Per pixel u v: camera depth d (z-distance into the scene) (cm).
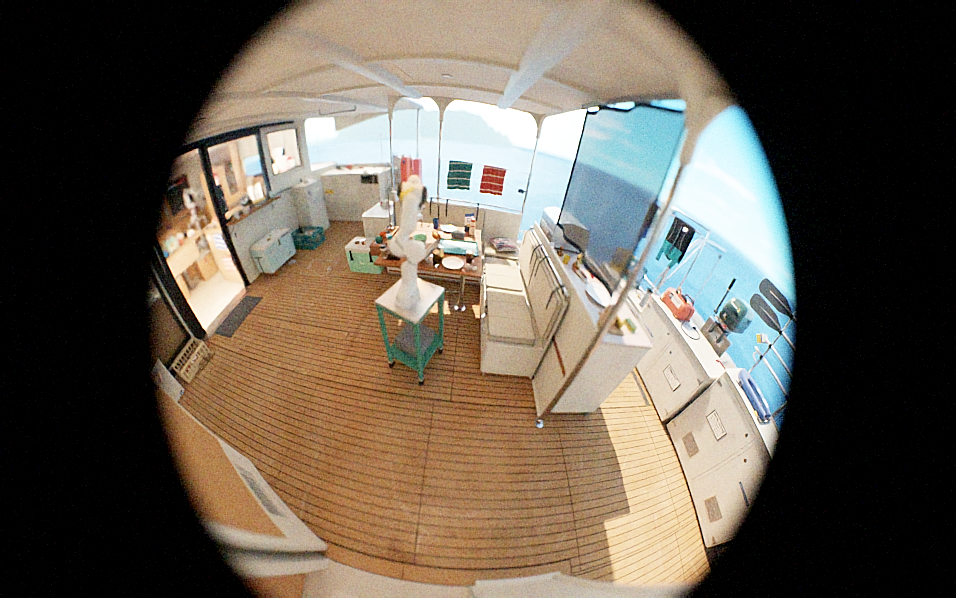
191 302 181.3
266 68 52.0
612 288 95.8
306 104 169.1
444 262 177.7
